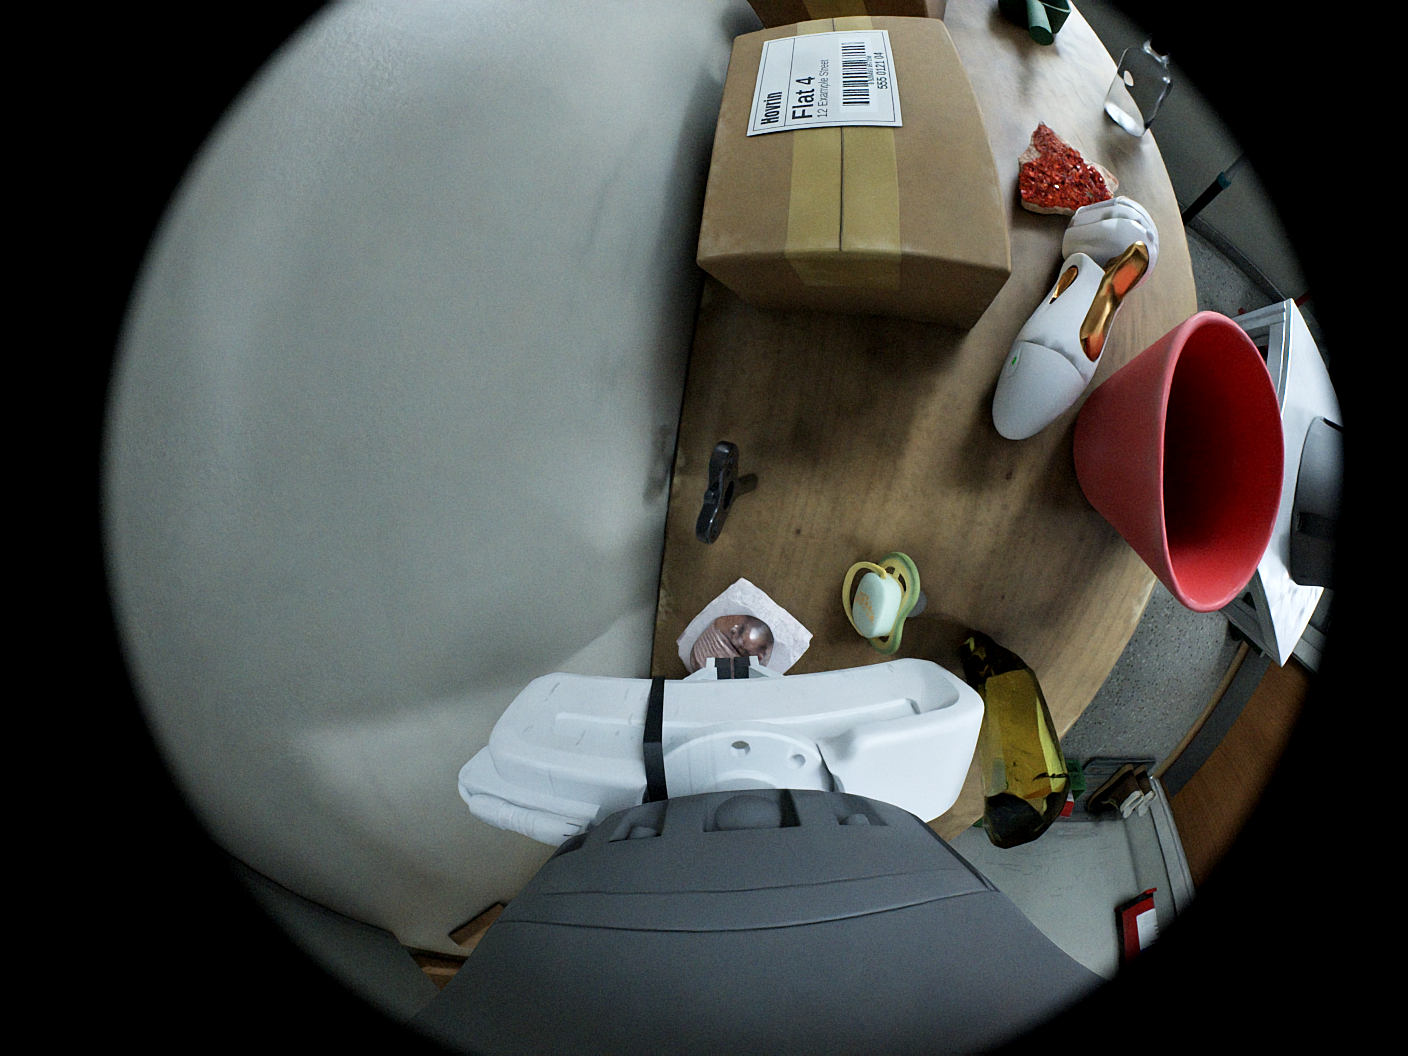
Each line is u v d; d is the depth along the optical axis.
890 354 0.166
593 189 0.117
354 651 0.074
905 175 0.084
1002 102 0.076
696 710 0.120
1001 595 0.152
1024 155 0.083
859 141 0.087
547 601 0.171
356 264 0.051
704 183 0.177
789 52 0.081
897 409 0.170
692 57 0.109
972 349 0.143
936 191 0.080
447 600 0.115
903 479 0.174
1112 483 0.078
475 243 0.086
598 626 0.217
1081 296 0.079
